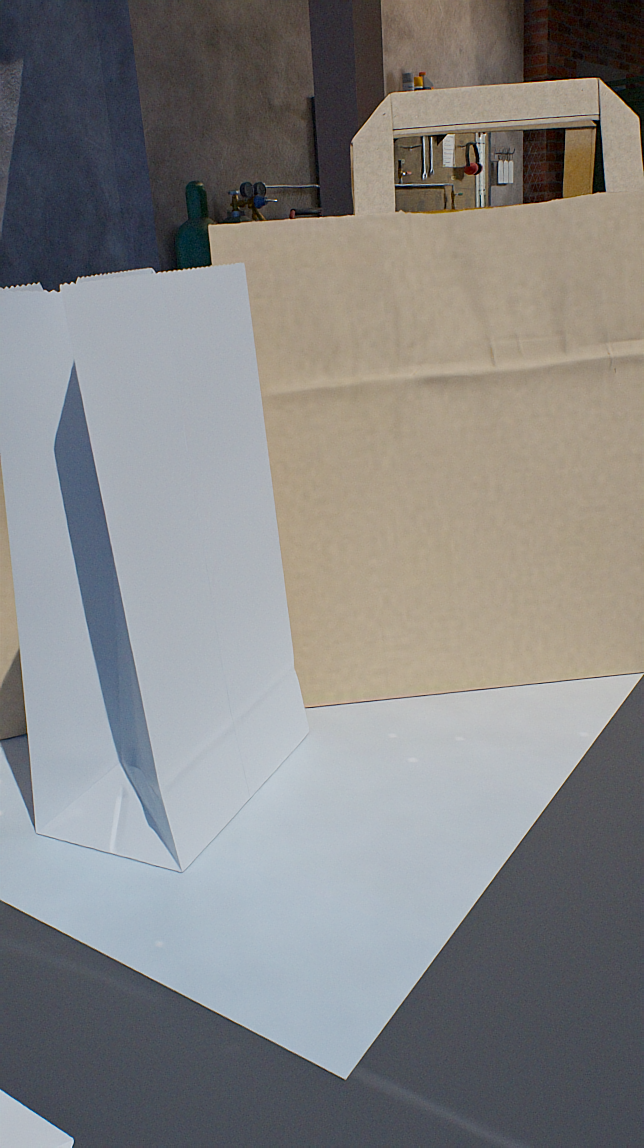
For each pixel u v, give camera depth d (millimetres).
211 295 415
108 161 4053
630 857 399
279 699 487
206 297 412
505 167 6355
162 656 394
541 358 524
